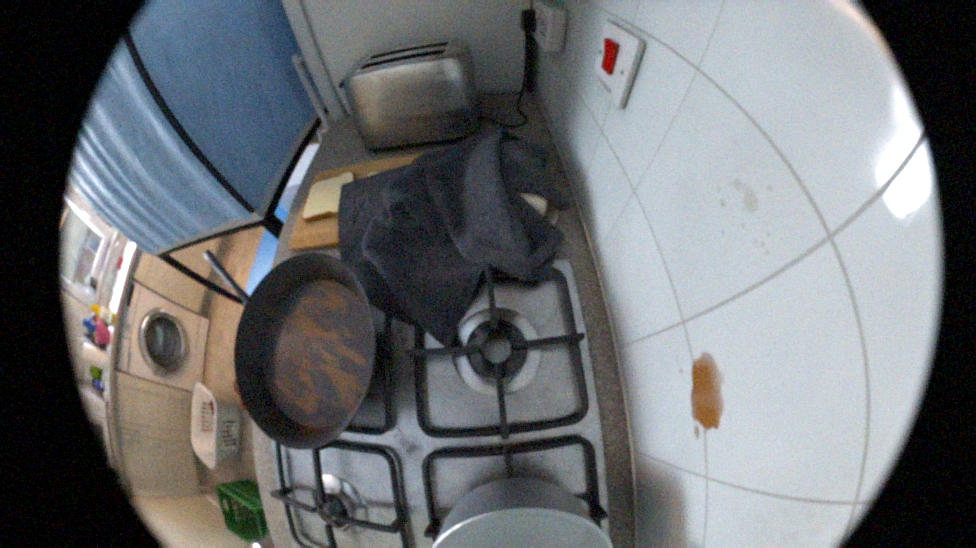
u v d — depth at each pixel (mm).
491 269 329
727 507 88
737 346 126
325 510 197
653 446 218
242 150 356
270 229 514
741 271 125
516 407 290
